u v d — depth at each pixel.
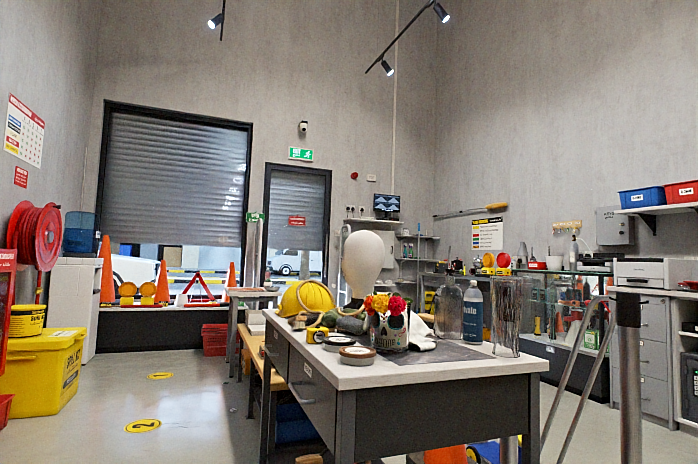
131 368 3.355
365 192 5.564
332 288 5.294
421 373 0.799
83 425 2.230
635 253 3.148
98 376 3.109
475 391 0.869
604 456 2.087
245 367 2.826
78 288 3.397
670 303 2.514
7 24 2.494
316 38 5.430
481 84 5.085
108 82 4.454
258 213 4.972
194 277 4.394
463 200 5.288
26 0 2.720
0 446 1.961
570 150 3.772
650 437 2.346
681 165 2.881
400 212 5.754
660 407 2.515
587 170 3.590
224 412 2.488
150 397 2.699
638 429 1.291
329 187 5.371
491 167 4.807
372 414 0.775
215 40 4.922
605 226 3.320
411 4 6.050
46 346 2.335
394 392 0.796
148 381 3.033
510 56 4.617
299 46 5.331
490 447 1.986
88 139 4.320
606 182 3.413
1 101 2.483
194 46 4.825
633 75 3.251
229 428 2.260
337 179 5.418
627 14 3.330
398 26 5.938
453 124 5.615
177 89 4.722
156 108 4.659
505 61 4.692
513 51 4.576
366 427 0.769
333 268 5.317
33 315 2.416
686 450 2.192
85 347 3.389
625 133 3.283
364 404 0.770
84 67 4.029
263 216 4.992
